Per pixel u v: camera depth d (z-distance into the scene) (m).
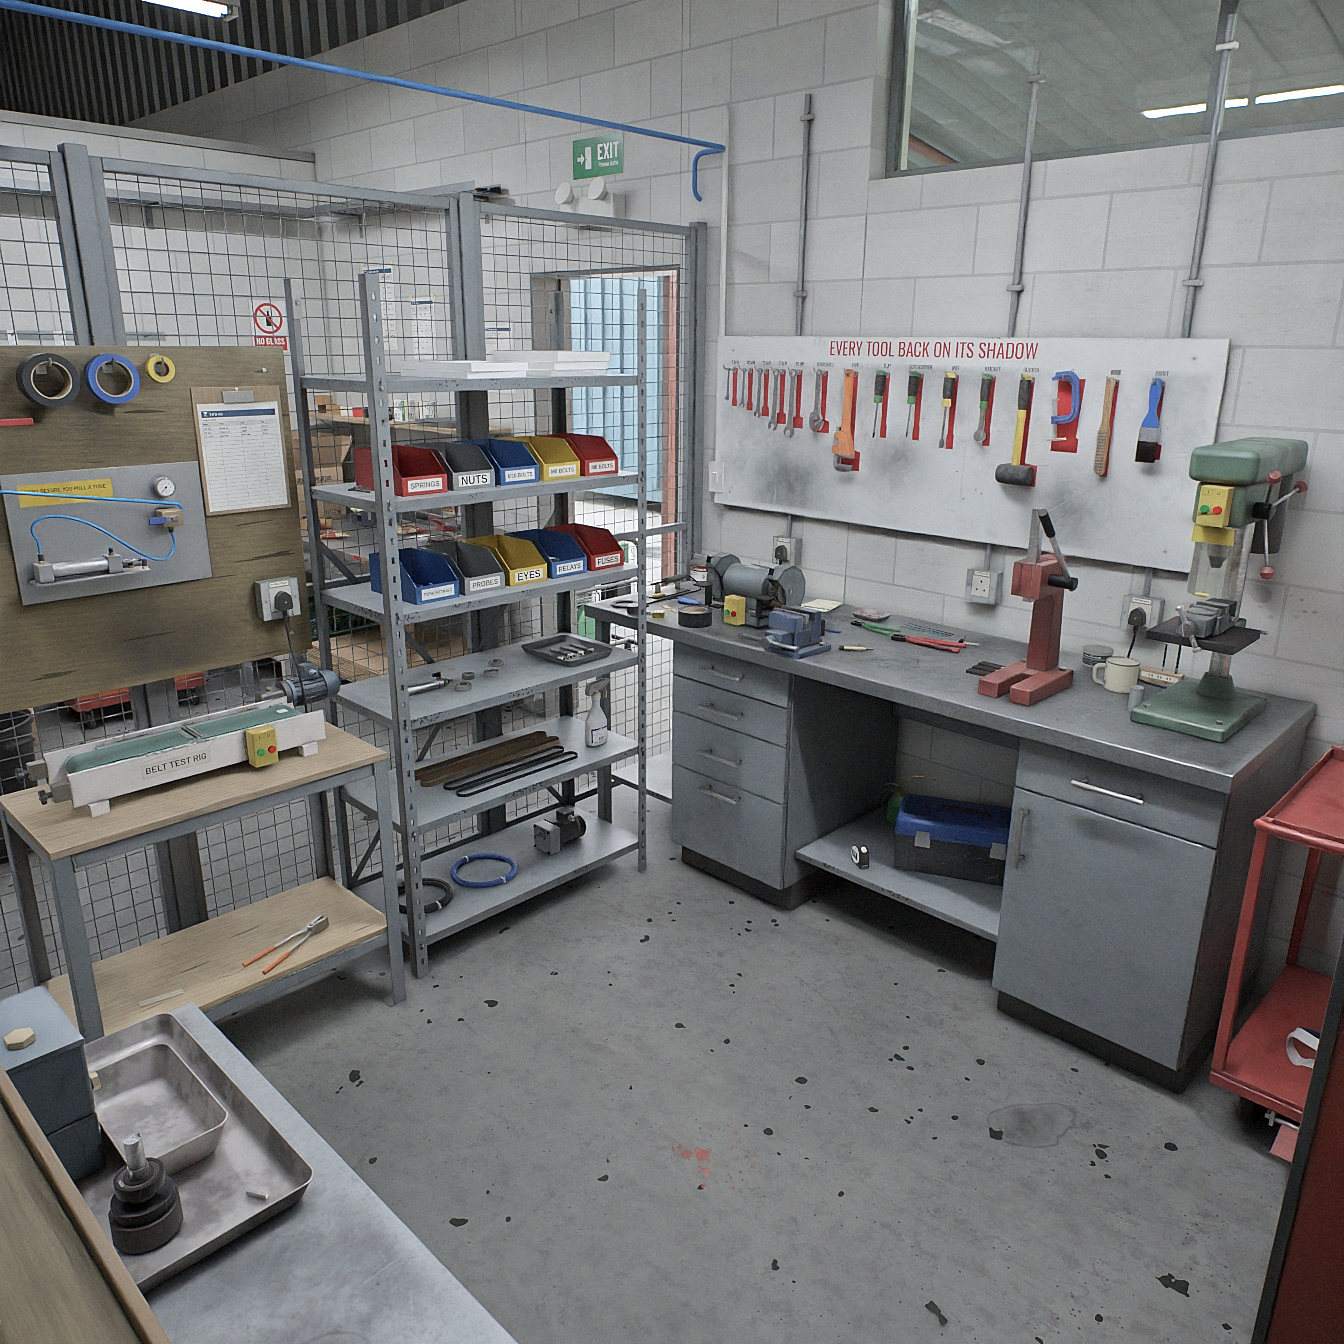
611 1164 2.377
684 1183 2.325
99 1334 0.374
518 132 4.435
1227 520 2.383
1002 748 3.431
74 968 2.273
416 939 3.024
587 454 3.372
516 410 4.835
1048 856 2.668
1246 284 2.663
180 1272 1.049
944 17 3.449
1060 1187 2.324
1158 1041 2.563
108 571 2.496
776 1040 2.804
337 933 2.832
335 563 3.040
